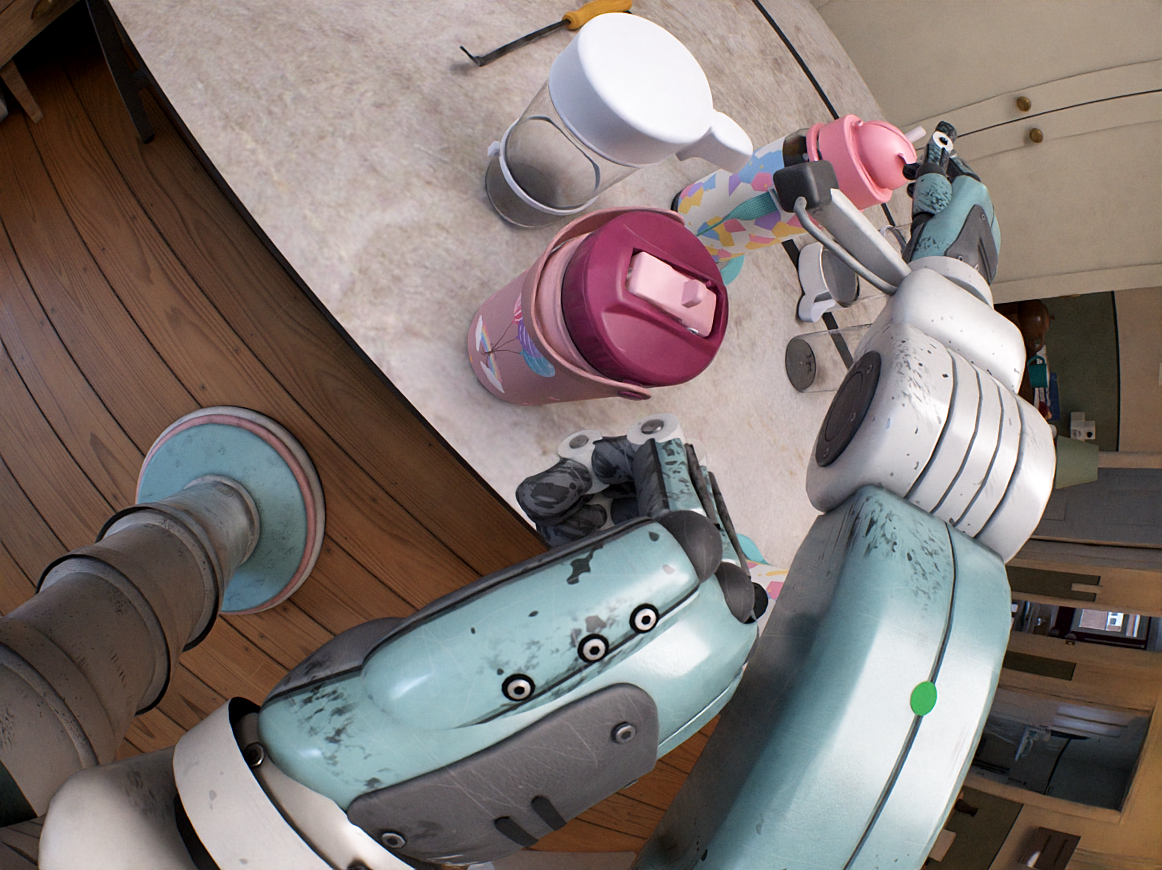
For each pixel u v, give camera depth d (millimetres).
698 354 181
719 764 86
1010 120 614
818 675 75
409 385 265
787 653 90
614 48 166
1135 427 1068
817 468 128
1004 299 924
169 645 239
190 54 172
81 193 546
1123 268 594
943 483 93
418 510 987
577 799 51
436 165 269
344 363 908
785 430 435
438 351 273
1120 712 1577
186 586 318
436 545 1005
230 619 759
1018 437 89
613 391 181
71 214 539
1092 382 1161
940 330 117
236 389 790
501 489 293
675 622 54
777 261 436
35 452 521
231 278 775
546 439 309
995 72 565
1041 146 601
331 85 229
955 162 159
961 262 130
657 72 177
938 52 626
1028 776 3247
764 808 63
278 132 215
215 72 185
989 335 113
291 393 851
